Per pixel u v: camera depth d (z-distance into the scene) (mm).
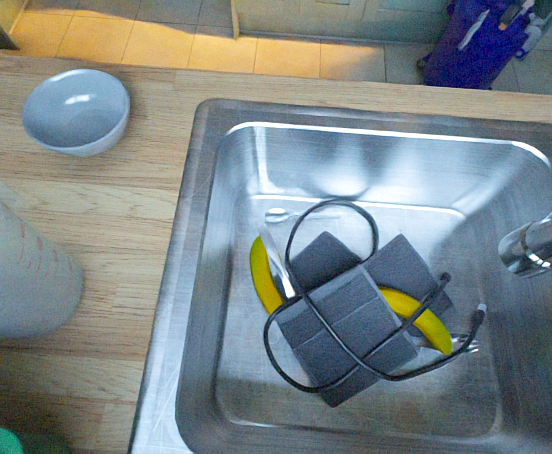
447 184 562
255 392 502
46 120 435
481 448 456
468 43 1362
